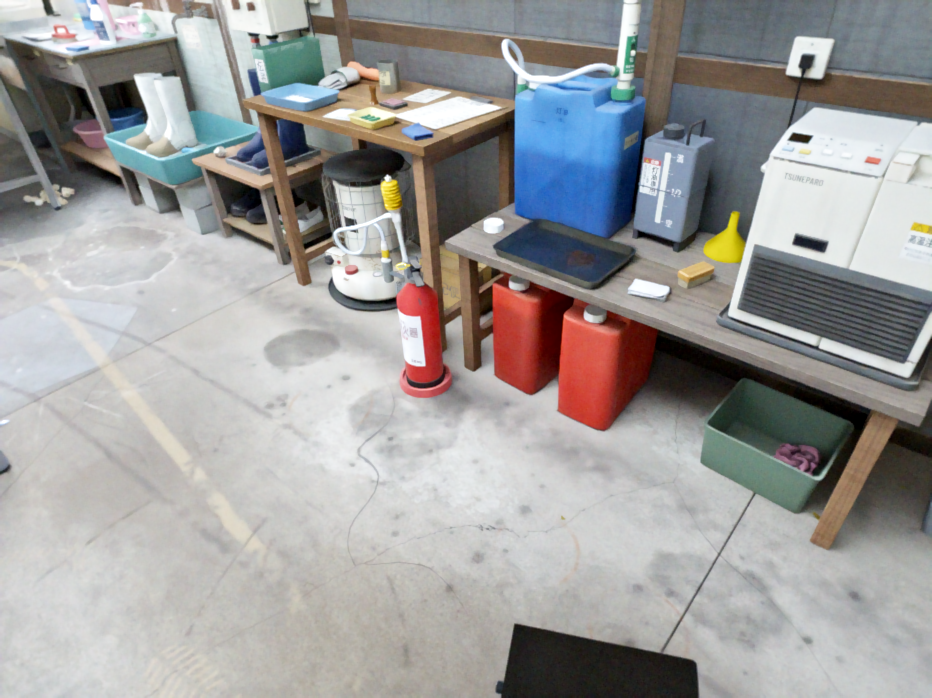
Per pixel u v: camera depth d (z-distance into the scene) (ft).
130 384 7.065
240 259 9.430
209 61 10.455
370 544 5.188
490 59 6.724
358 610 4.713
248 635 4.588
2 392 7.041
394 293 8.071
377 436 6.221
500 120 6.345
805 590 4.694
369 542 5.204
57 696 4.288
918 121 4.536
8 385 7.141
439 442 6.117
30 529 5.460
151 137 10.493
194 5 9.922
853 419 5.998
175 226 10.499
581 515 5.338
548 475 5.716
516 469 5.791
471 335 6.671
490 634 4.518
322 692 4.237
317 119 6.465
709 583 4.773
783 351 4.447
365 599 4.784
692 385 6.651
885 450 5.793
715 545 5.043
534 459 5.883
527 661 3.220
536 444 6.041
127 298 8.626
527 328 6.093
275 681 4.309
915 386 4.022
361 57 8.015
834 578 4.764
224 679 4.335
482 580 4.874
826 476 5.573
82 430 6.471
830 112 4.319
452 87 7.264
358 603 4.759
